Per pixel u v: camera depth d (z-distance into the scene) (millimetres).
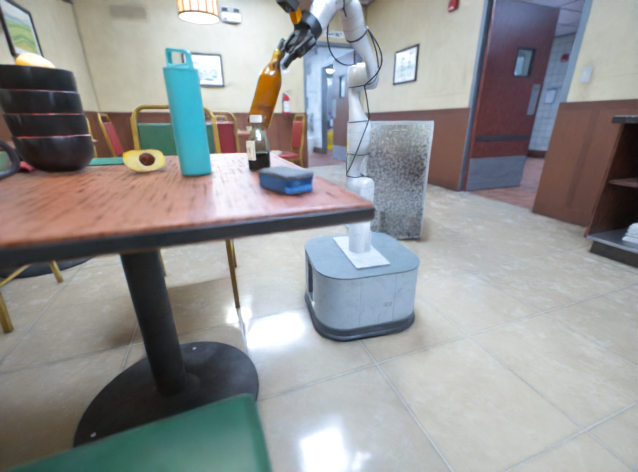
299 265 1910
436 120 4037
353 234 1313
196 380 1017
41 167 709
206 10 2975
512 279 1730
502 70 3393
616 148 1819
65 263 1912
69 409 961
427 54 4041
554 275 1772
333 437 872
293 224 442
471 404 971
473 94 3442
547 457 818
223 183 626
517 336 1275
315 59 7855
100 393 1002
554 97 6920
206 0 2958
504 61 3362
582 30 2398
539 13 3312
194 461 379
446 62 3752
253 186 596
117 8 4147
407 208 2200
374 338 1267
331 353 1187
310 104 8677
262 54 4955
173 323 892
